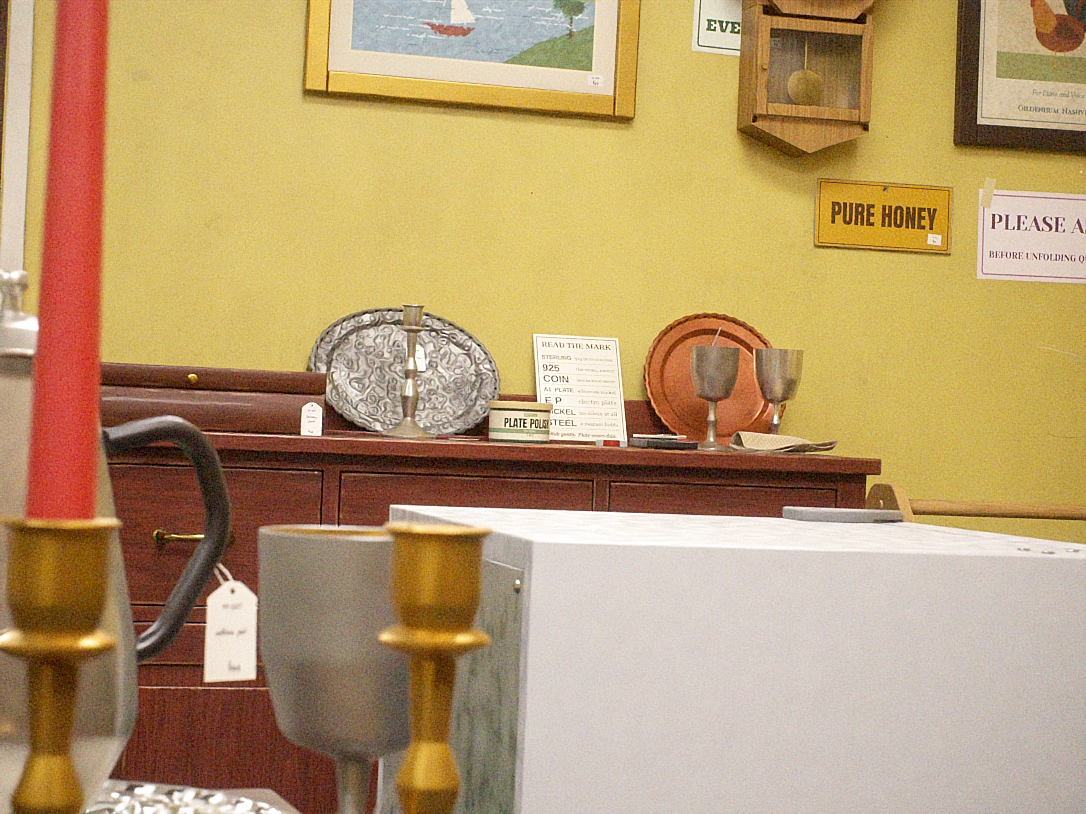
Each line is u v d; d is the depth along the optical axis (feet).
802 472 10.454
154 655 3.348
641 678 4.418
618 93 11.635
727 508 10.358
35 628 2.083
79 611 2.087
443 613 2.268
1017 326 12.255
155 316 11.136
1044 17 12.263
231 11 11.226
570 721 4.382
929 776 4.570
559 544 4.376
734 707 4.466
